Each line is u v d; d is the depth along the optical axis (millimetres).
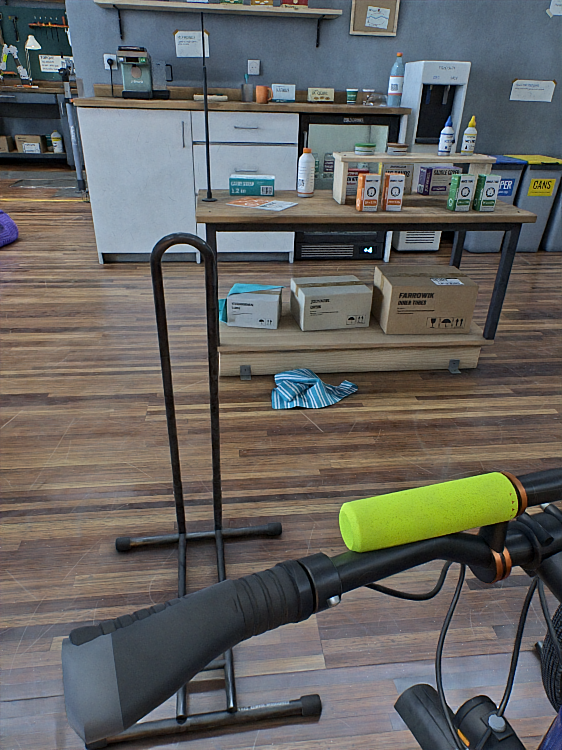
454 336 2081
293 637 1074
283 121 2992
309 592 297
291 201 1926
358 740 909
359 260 3489
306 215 1723
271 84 3425
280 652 1045
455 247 2293
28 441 1637
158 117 2912
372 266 3376
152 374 2036
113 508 1387
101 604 1131
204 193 2024
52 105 6872
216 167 3066
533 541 387
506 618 1127
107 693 226
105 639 249
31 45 6159
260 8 3045
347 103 3404
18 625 1084
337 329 2114
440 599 1164
